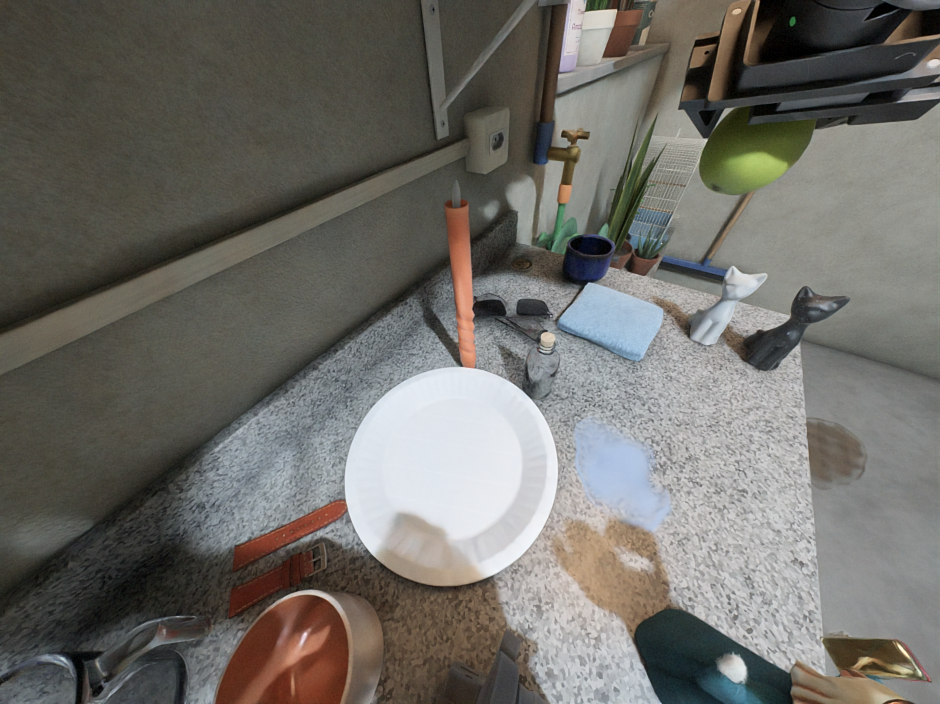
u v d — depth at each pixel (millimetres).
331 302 341
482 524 281
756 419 338
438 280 468
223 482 297
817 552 912
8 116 144
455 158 402
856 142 1037
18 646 214
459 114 389
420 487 308
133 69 168
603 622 231
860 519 964
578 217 1082
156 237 202
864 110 179
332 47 243
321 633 235
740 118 223
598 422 347
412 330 464
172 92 183
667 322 455
